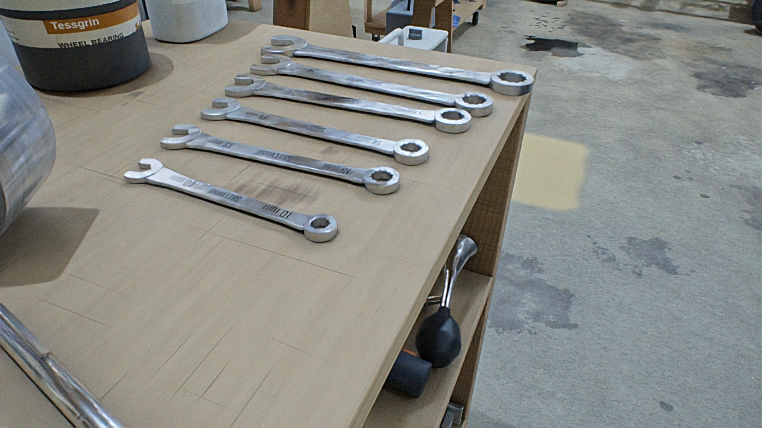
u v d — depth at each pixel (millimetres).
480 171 354
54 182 331
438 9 1905
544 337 1210
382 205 319
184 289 257
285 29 599
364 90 461
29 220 299
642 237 1524
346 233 296
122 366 219
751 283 1375
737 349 1194
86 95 440
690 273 1401
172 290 256
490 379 1112
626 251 1470
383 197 326
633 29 3216
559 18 3377
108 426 184
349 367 221
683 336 1222
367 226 301
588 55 2807
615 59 2765
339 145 379
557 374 1127
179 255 277
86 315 242
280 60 500
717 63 2750
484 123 413
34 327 235
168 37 547
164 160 356
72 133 385
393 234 296
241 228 297
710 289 1353
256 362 222
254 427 198
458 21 2684
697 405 1072
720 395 1093
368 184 327
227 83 467
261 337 233
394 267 273
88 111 415
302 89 460
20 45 423
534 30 3153
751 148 1987
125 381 213
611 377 1124
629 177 1795
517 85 453
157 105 427
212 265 271
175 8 528
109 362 221
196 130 382
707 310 1291
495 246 611
